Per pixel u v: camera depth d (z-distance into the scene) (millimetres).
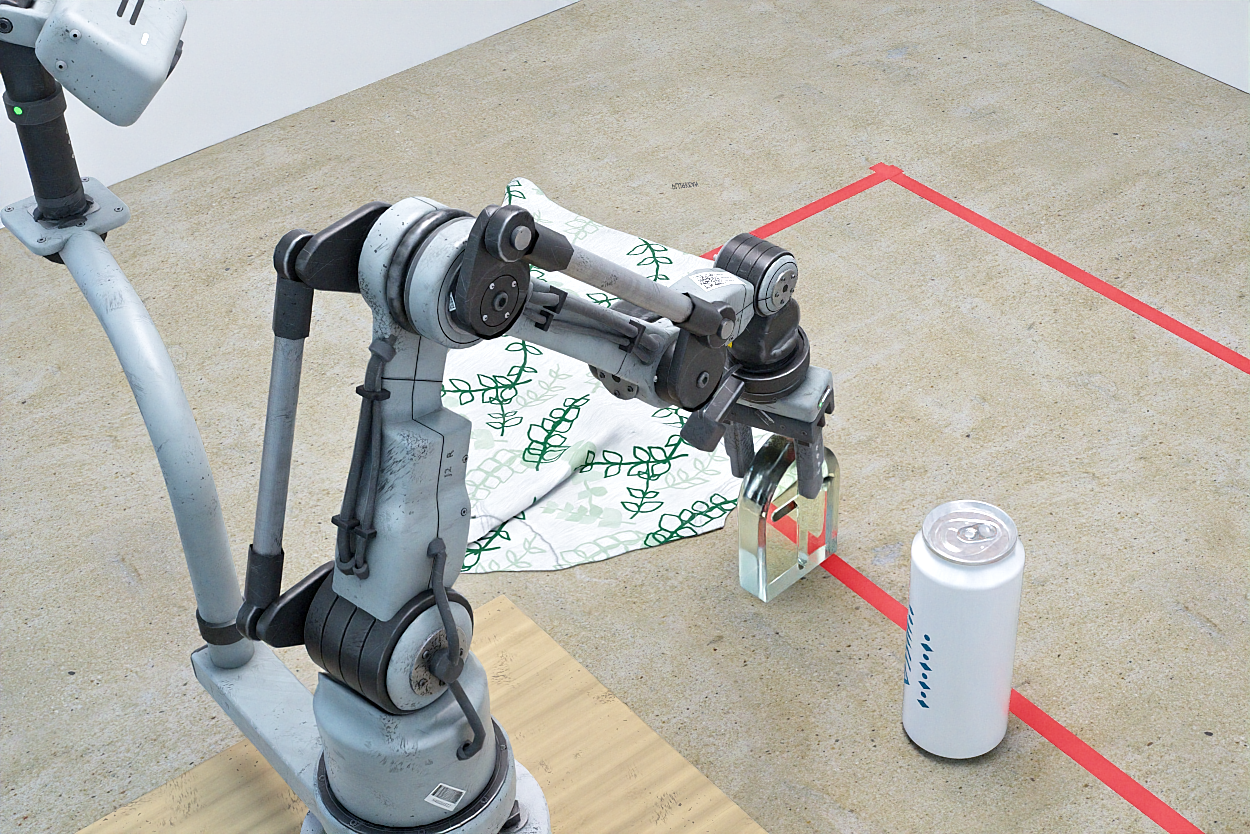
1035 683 1253
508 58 1967
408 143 1841
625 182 1766
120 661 1310
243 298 1648
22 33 1074
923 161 1770
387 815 1030
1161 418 1460
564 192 1758
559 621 1319
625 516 1398
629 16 2028
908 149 1788
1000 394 1493
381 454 952
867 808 1178
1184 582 1320
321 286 926
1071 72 1887
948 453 1440
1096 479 1408
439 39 1968
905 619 1304
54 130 1120
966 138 1798
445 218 915
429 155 1822
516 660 1273
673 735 1233
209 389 1548
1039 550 1352
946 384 1506
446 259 894
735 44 1967
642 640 1301
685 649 1293
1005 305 1585
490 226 877
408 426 955
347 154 1831
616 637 1305
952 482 1414
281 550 996
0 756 1247
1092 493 1397
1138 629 1287
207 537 1092
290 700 1132
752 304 1138
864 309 1591
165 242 1724
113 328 1077
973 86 1875
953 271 1628
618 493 1418
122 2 1080
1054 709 1234
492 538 1387
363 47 1914
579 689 1250
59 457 1488
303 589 1003
